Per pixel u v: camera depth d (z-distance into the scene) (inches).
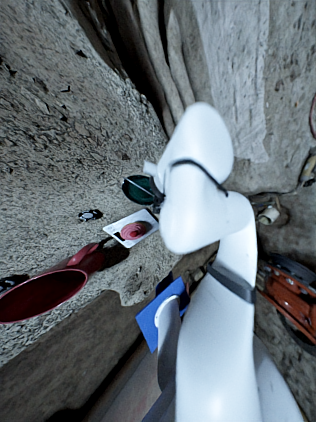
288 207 74.59
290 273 44.41
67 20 12.59
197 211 3.18
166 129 34.03
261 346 7.30
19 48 11.51
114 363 48.74
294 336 69.33
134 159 15.32
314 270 76.50
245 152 35.20
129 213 15.41
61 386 43.26
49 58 11.88
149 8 32.60
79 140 13.06
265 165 33.55
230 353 4.28
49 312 13.48
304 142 39.50
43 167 12.49
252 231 5.95
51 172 12.65
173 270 56.74
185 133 3.45
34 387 40.95
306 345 66.74
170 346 17.75
